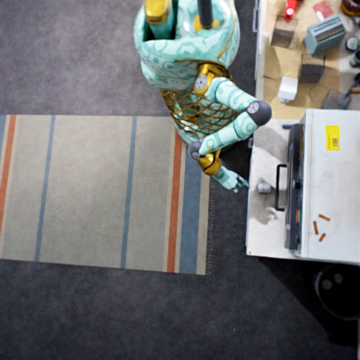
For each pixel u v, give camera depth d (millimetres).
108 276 2088
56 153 2254
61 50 2371
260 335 1923
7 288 2163
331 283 1890
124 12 2350
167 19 1049
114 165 2187
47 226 2185
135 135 2199
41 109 2322
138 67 2273
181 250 2050
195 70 1181
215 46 1092
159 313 2015
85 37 2361
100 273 2098
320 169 1018
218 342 1947
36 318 2109
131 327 2024
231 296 1976
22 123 2321
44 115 2308
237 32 1138
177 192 2106
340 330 1872
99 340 2038
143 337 2007
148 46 1127
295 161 1128
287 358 1887
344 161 1012
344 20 1333
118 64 2296
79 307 2084
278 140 1297
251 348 1919
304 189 1016
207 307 1984
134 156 2178
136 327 2021
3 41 2446
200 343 1959
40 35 2412
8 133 2324
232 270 1997
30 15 2449
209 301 1988
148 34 1197
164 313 2011
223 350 1937
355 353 1845
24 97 2354
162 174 2136
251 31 2205
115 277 2082
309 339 1886
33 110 2329
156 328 2004
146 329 2011
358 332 1854
